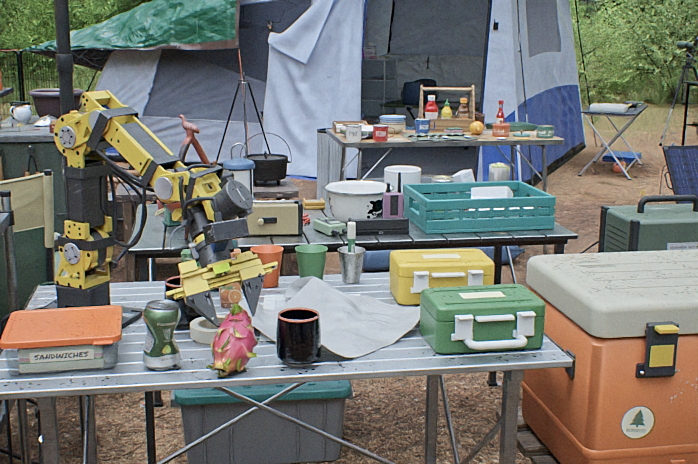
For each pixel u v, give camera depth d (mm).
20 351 1556
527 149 7382
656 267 2036
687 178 6470
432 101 5154
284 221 2649
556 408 1988
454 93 10104
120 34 8249
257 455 2777
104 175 1794
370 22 10162
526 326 1680
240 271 1625
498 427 1809
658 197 3008
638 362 1804
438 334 1670
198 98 8189
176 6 7993
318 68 7685
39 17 13076
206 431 2731
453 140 4825
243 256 1666
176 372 1586
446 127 5159
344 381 2792
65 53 2111
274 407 2736
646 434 1847
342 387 2747
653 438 1853
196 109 8230
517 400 1689
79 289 1799
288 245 2564
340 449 2830
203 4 7802
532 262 2101
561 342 1942
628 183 7607
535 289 2078
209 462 2763
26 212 2378
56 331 1600
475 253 2040
